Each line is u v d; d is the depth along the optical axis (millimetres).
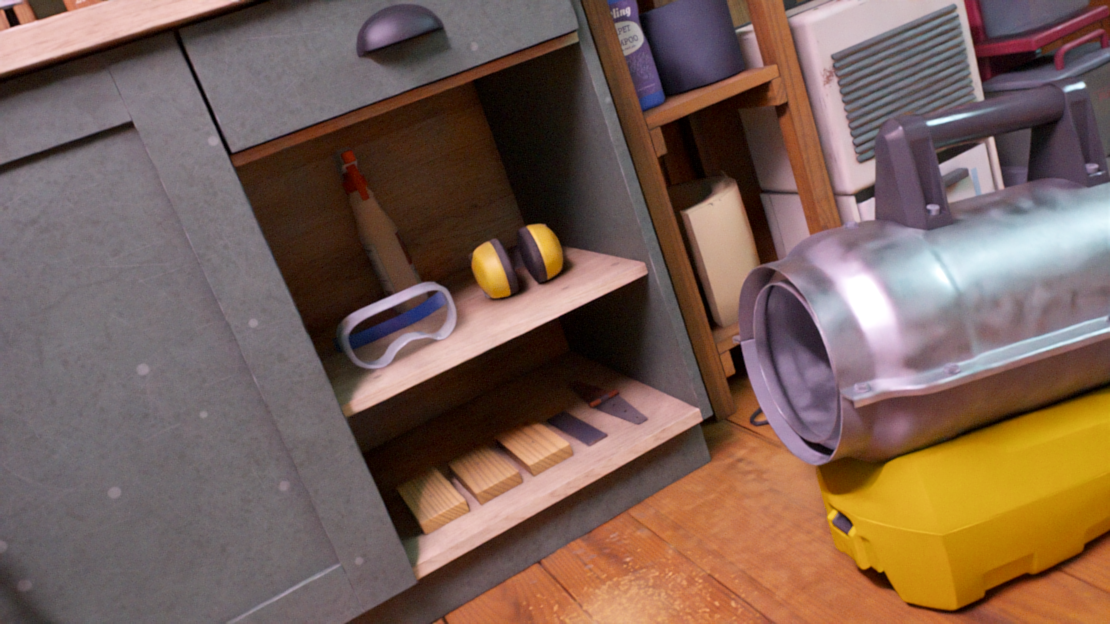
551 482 1193
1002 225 842
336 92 986
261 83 954
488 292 1255
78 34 862
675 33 1386
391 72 1008
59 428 922
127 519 958
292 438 1011
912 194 844
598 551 1186
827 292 801
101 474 943
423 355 1148
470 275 1483
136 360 944
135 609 972
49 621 939
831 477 928
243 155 972
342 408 1068
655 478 1270
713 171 1702
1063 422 851
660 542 1158
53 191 895
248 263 970
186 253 951
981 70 1722
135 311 938
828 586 974
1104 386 899
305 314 1450
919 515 827
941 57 1500
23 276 893
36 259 896
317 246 1445
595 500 1235
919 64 1487
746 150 1780
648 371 1359
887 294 784
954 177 1521
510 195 1568
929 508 819
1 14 1254
